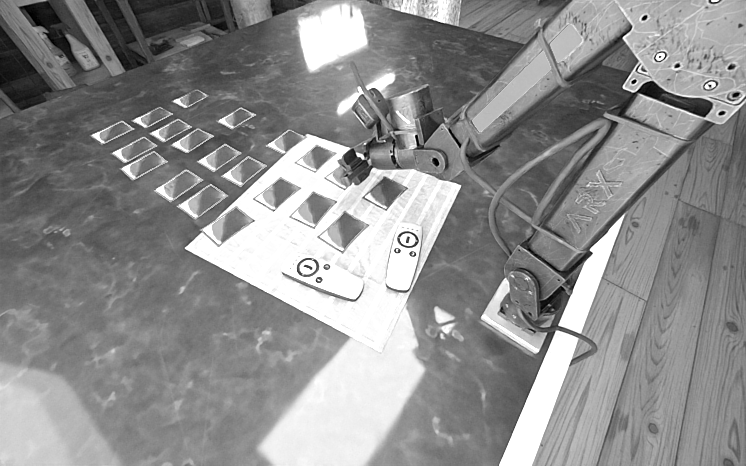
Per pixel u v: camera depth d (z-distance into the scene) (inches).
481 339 17.69
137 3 96.18
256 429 15.00
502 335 17.83
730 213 64.60
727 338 48.60
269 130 30.01
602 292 53.45
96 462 14.21
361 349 17.33
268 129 30.11
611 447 39.97
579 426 41.39
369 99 16.72
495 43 42.48
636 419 41.88
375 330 17.96
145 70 37.48
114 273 20.28
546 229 12.86
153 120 30.97
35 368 16.69
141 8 97.52
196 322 18.27
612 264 56.89
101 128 30.15
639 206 65.74
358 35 44.05
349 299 18.59
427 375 16.51
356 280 19.06
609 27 8.26
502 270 20.48
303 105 32.76
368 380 16.35
